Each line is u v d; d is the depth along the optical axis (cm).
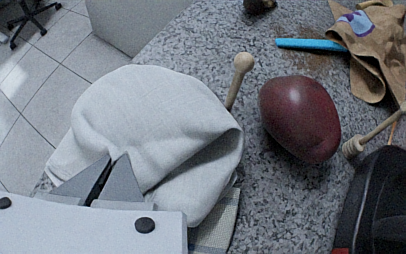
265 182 21.9
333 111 18.1
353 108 26.4
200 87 18.3
